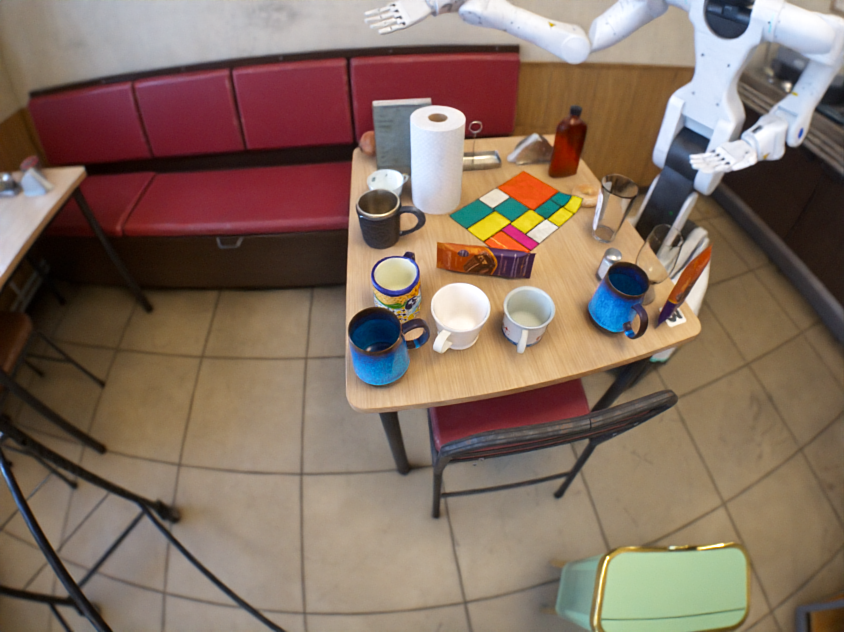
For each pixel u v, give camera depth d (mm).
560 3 1512
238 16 1314
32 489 550
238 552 664
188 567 576
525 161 1124
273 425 1051
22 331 692
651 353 610
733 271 1657
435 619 574
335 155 1690
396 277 716
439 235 868
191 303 1432
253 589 577
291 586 611
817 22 556
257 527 746
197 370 1173
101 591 391
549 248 838
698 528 714
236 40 1362
